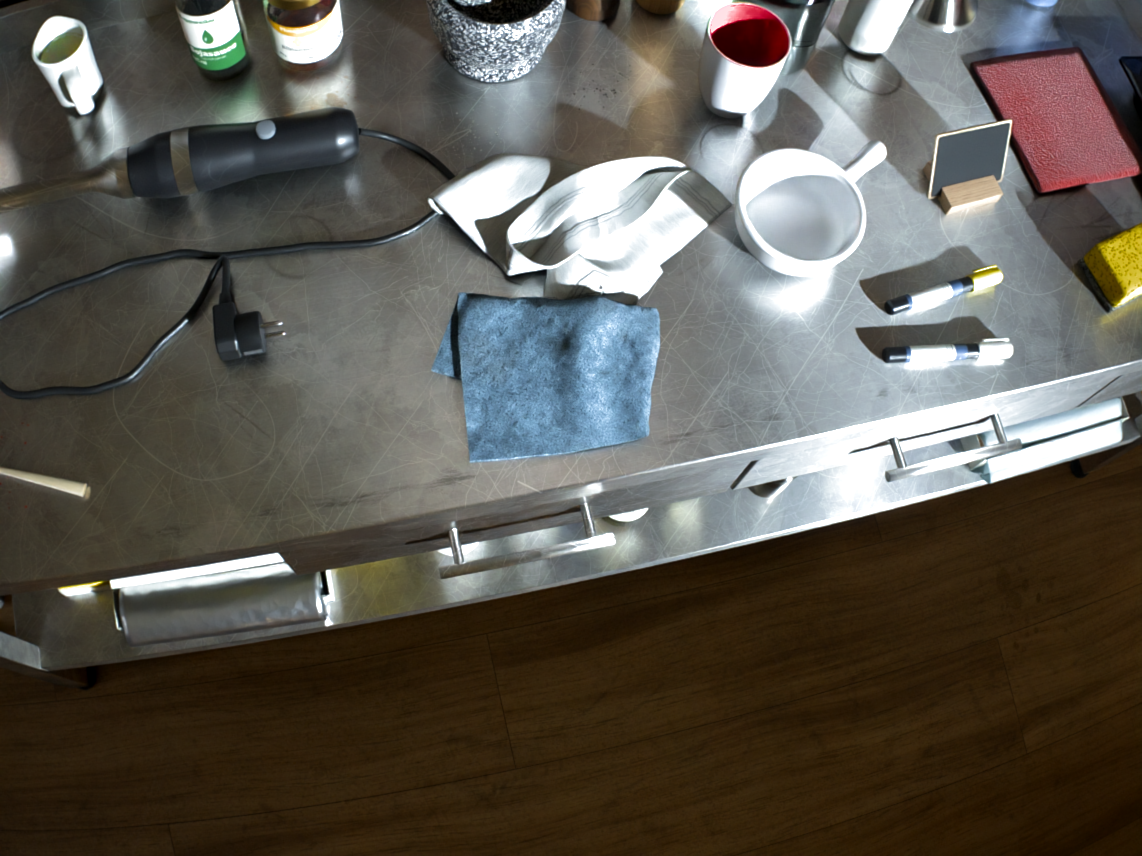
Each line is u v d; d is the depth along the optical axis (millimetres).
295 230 932
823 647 1731
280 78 996
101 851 1452
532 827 1566
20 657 1267
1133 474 1922
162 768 1528
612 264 932
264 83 992
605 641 1699
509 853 1546
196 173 889
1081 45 1145
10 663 1241
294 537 825
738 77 948
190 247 914
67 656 1349
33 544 792
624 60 1046
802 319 951
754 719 1671
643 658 1694
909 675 1724
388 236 931
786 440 903
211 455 842
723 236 976
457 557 949
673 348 926
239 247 919
